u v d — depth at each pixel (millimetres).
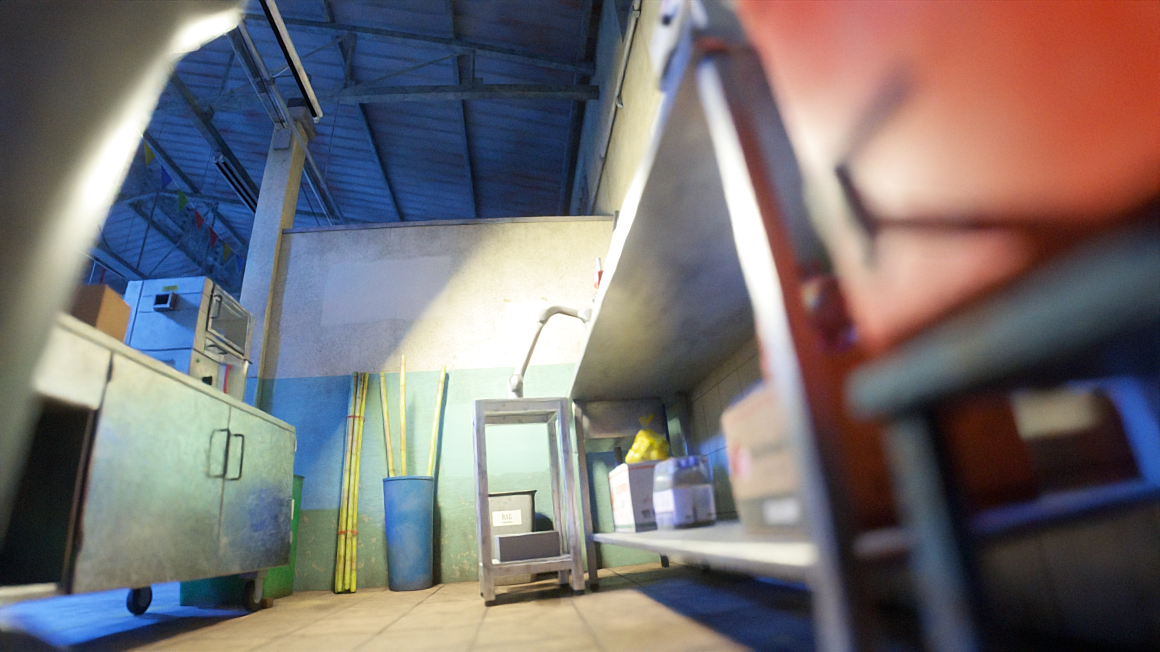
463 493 2872
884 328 327
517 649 1101
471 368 3135
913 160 287
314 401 2932
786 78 416
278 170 3394
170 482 1311
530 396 3122
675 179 844
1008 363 233
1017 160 219
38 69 249
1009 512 494
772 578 1590
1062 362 250
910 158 289
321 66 4686
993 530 444
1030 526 450
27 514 960
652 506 1692
